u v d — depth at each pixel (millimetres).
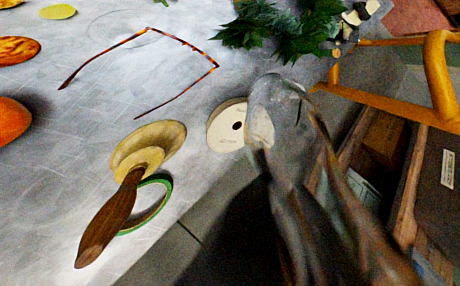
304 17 349
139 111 233
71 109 202
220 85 300
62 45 216
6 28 197
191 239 719
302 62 419
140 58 253
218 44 323
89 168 194
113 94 225
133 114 229
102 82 223
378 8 770
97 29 239
